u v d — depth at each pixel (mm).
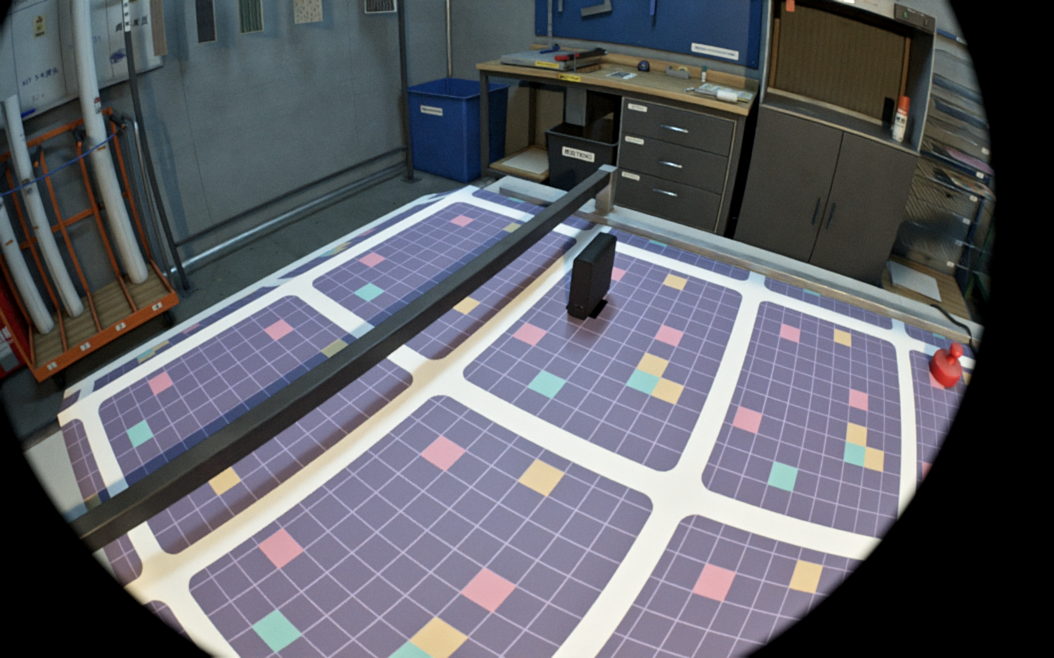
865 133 1524
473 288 566
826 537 257
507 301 647
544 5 2977
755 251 740
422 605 268
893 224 1526
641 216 871
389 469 399
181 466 285
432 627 249
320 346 559
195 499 329
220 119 2285
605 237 611
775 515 303
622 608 254
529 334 584
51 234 1418
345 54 2867
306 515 340
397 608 263
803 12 1832
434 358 546
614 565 295
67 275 1517
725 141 2003
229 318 599
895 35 1505
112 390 435
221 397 463
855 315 547
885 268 1864
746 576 253
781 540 275
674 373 503
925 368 405
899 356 445
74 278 1699
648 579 276
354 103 3060
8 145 1237
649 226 805
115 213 1682
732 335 552
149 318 1668
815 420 395
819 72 1911
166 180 2097
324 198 3064
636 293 653
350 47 2882
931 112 1587
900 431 333
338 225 2733
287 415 368
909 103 1504
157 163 2026
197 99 2128
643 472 384
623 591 270
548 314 619
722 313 596
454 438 438
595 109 2625
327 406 470
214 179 2355
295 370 517
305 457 403
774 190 1919
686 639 212
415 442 432
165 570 244
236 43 2216
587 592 274
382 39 3077
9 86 1157
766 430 402
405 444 429
